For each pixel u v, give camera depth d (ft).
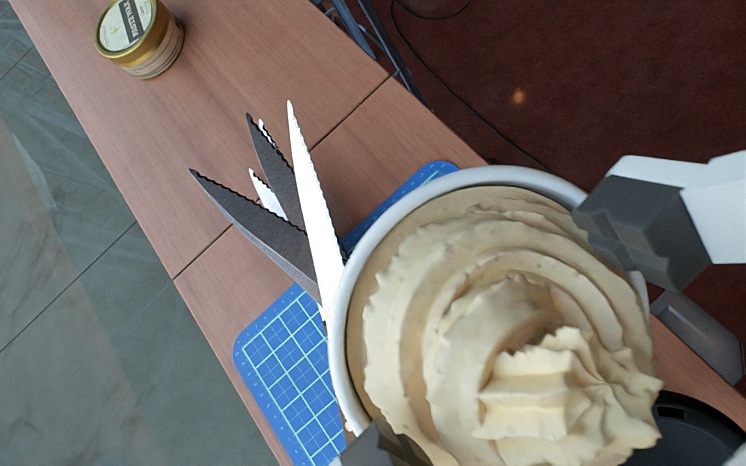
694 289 4.107
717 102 4.430
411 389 0.280
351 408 0.304
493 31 5.371
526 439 0.228
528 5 5.314
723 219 0.214
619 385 0.215
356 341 0.318
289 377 1.335
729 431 0.579
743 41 4.493
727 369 1.858
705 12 4.674
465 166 1.340
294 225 1.210
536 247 0.297
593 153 4.673
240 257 1.504
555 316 0.283
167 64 1.807
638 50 4.790
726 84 4.445
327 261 1.114
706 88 4.492
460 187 0.320
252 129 1.273
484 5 5.495
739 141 4.288
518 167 0.308
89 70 1.980
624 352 0.227
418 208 0.317
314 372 1.316
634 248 0.237
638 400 0.211
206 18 1.833
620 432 0.206
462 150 1.355
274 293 1.432
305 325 1.360
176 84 1.794
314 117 1.550
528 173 0.308
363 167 1.444
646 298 0.336
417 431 0.287
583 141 4.735
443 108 5.326
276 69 1.654
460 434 0.251
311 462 1.255
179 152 1.701
